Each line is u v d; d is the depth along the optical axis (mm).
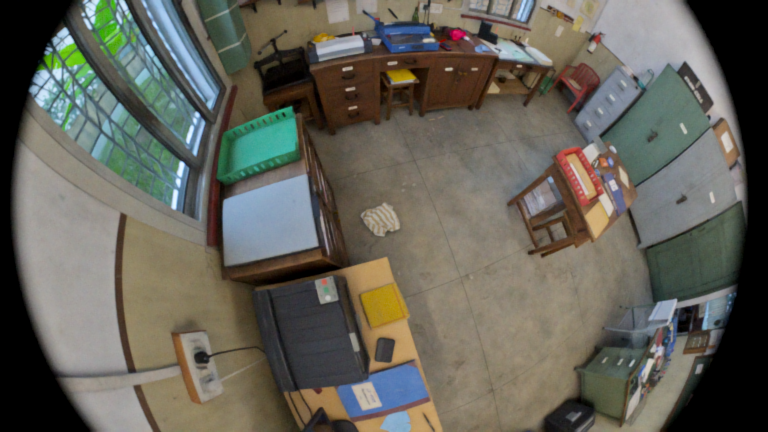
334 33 1476
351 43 1230
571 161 995
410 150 1927
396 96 2235
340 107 1706
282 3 1046
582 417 504
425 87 1743
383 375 617
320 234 644
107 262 171
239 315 638
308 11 1198
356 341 529
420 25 1306
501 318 1335
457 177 1816
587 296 1311
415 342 1300
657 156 941
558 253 1514
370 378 612
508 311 1352
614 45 1091
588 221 844
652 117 862
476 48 1437
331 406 569
